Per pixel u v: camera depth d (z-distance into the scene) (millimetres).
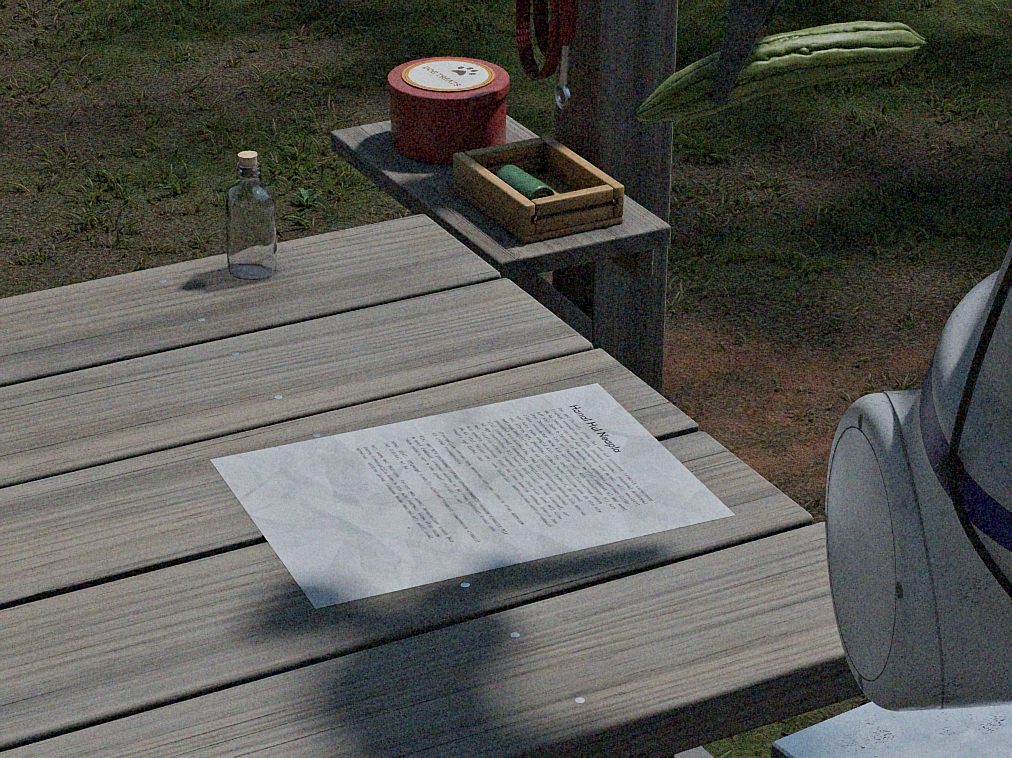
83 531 1676
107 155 4283
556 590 1620
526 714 1492
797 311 3762
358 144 2662
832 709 2841
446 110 2587
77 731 1474
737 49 1506
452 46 4783
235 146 4325
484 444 1787
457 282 2031
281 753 1455
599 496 1723
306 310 1980
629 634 1570
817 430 3430
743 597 1610
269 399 1846
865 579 1253
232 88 4573
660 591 1615
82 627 1572
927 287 3841
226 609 1592
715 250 3956
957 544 1175
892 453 1206
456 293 2010
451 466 1758
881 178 4223
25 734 1471
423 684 1519
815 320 3735
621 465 1762
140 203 4102
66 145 4297
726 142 4321
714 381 3557
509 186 2460
